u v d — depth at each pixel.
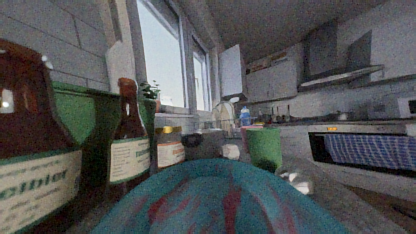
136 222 0.106
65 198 0.133
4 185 0.109
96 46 0.411
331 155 1.599
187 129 0.806
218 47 1.687
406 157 1.412
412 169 1.406
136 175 0.172
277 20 1.719
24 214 0.115
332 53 1.892
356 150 1.520
